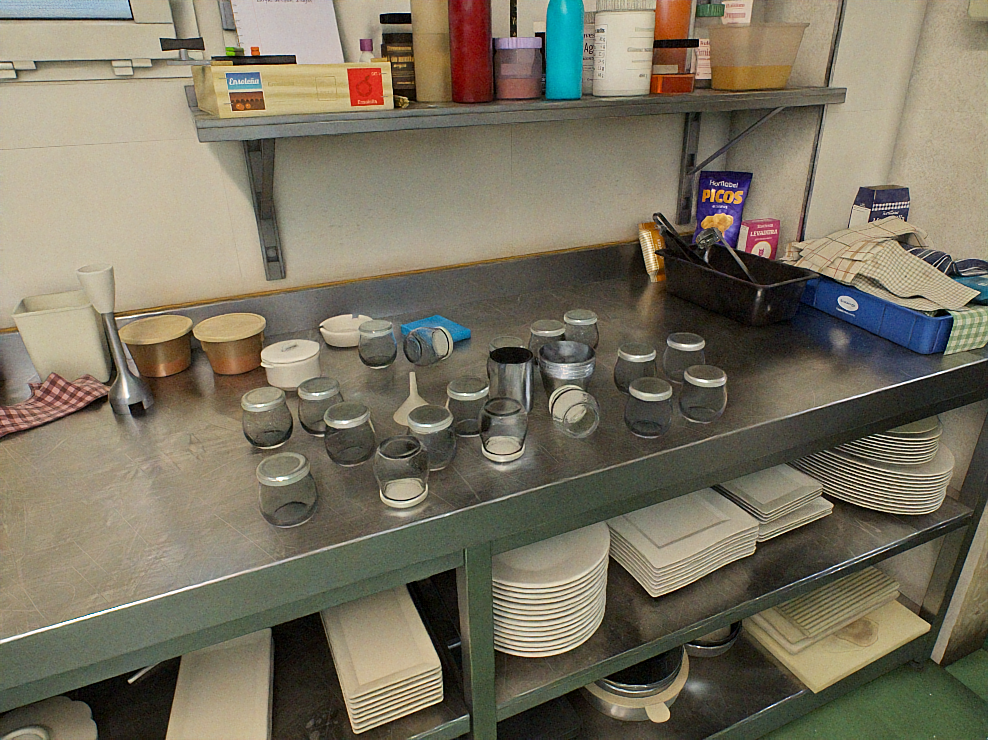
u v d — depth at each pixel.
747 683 1.486
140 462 0.948
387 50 1.205
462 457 0.944
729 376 1.164
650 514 1.346
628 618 1.204
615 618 1.204
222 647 1.105
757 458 1.085
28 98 1.086
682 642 1.195
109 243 1.213
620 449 0.956
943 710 1.591
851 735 1.537
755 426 1.011
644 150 1.600
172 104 1.171
